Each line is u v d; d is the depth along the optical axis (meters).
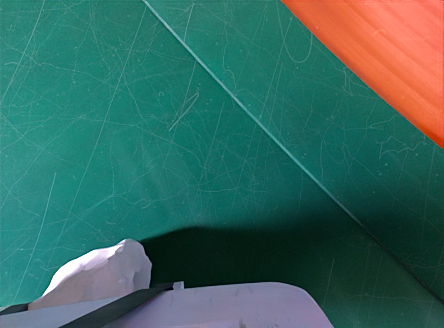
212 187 0.189
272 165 0.189
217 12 0.156
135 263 0.162
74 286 0.142
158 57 0.198
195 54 0.157
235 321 0.087
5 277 0.188
